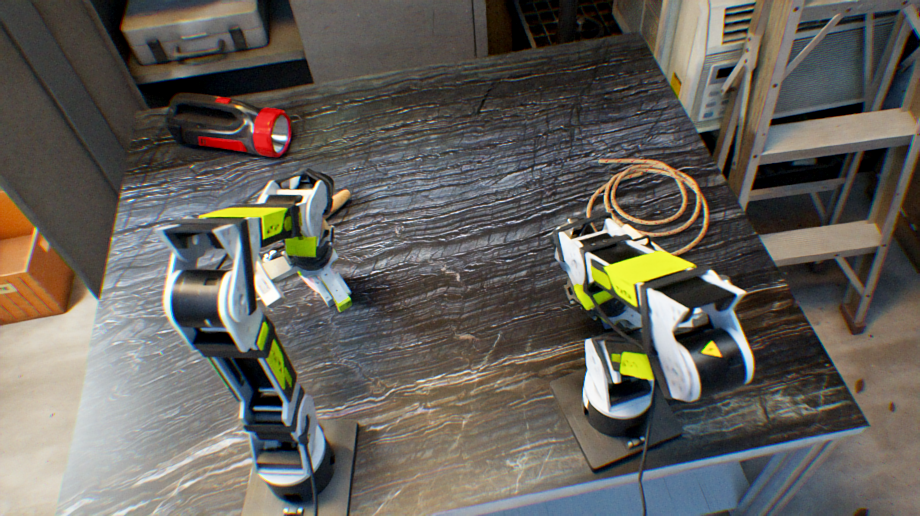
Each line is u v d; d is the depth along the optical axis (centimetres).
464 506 92.5
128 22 166.9
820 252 164.9
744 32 144.3
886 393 173.3
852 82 159.6
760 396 99.9
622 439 95.5
